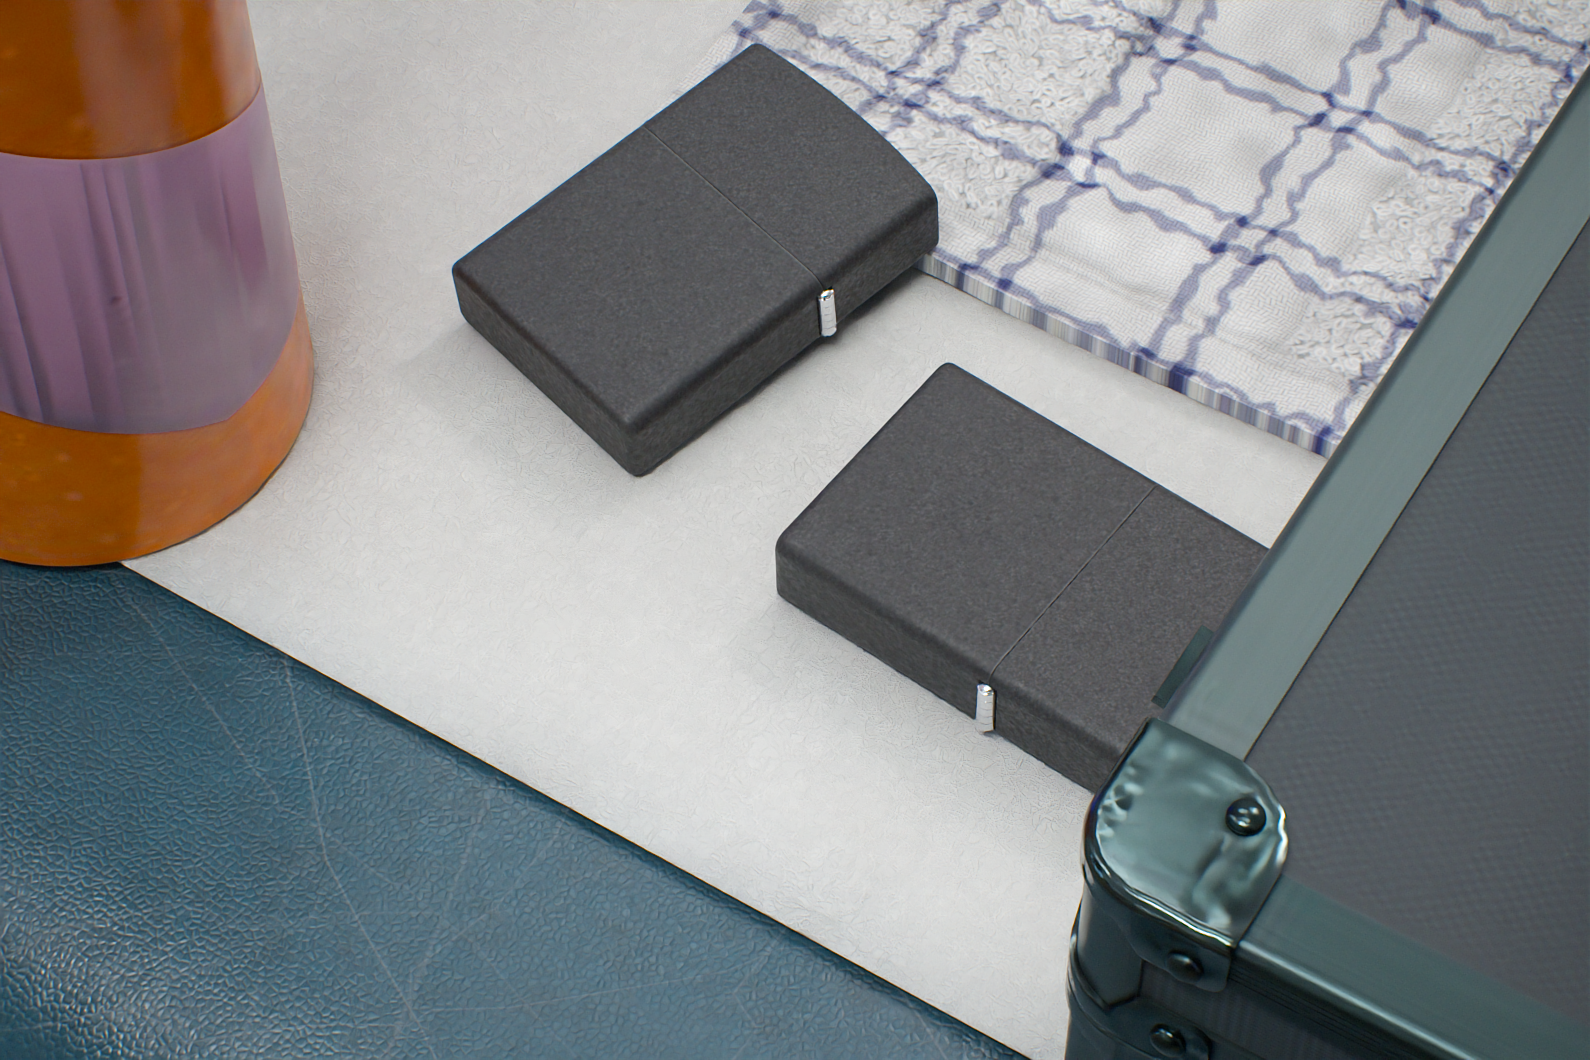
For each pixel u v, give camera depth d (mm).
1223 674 386
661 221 495
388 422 494
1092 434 492
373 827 459
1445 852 374
